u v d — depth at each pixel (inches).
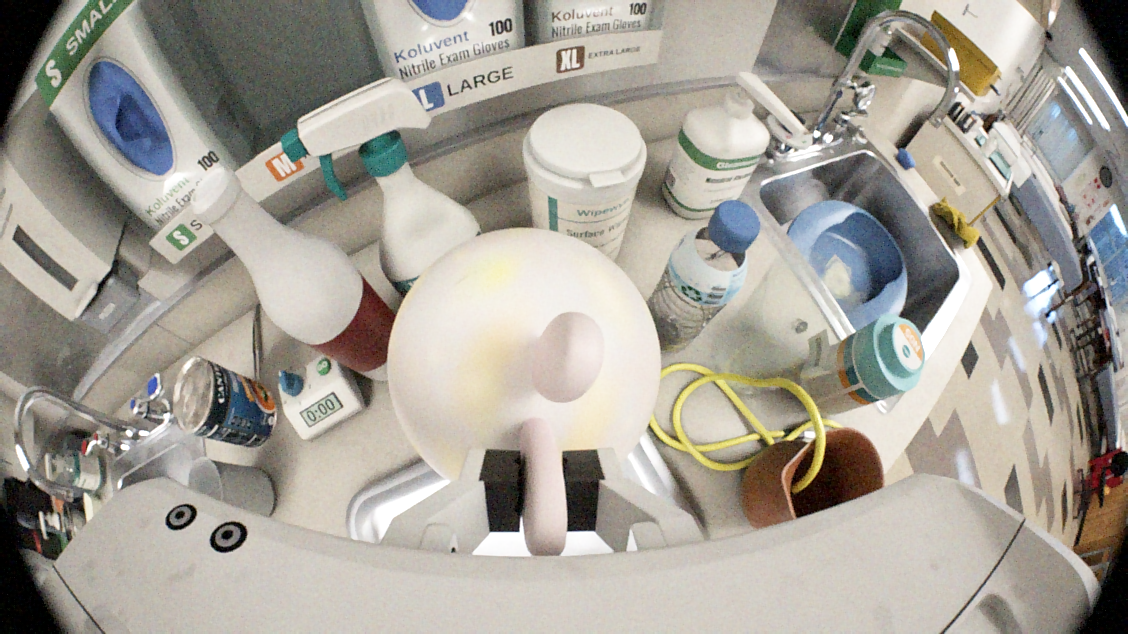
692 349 15.60
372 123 7.32
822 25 16.46
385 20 7.30
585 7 9.68
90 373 8.87
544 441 3.63
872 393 10.60
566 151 11.21
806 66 20.25
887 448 13.49
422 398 4.54
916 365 9.22
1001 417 46.09
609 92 17.12
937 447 45.11
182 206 7.42
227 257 12.57
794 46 17.95
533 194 13.15
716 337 15.86
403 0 7.03
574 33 10.53
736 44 16.72
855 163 24.67
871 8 14.97
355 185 14.12
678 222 18.48
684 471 13.45
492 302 4.53
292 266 7.69
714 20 14.68
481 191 18.61
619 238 15.37
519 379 4.31
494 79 10.68
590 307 4.80
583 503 3.24
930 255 21.58
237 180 5.54
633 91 17.25
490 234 5.71
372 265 16.99
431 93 10.00
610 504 3.05
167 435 12.06
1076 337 53.31
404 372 4.75
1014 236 77.57
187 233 8.02
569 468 3.38
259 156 8.15
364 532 11.53
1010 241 75.16
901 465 44.44
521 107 15.81
